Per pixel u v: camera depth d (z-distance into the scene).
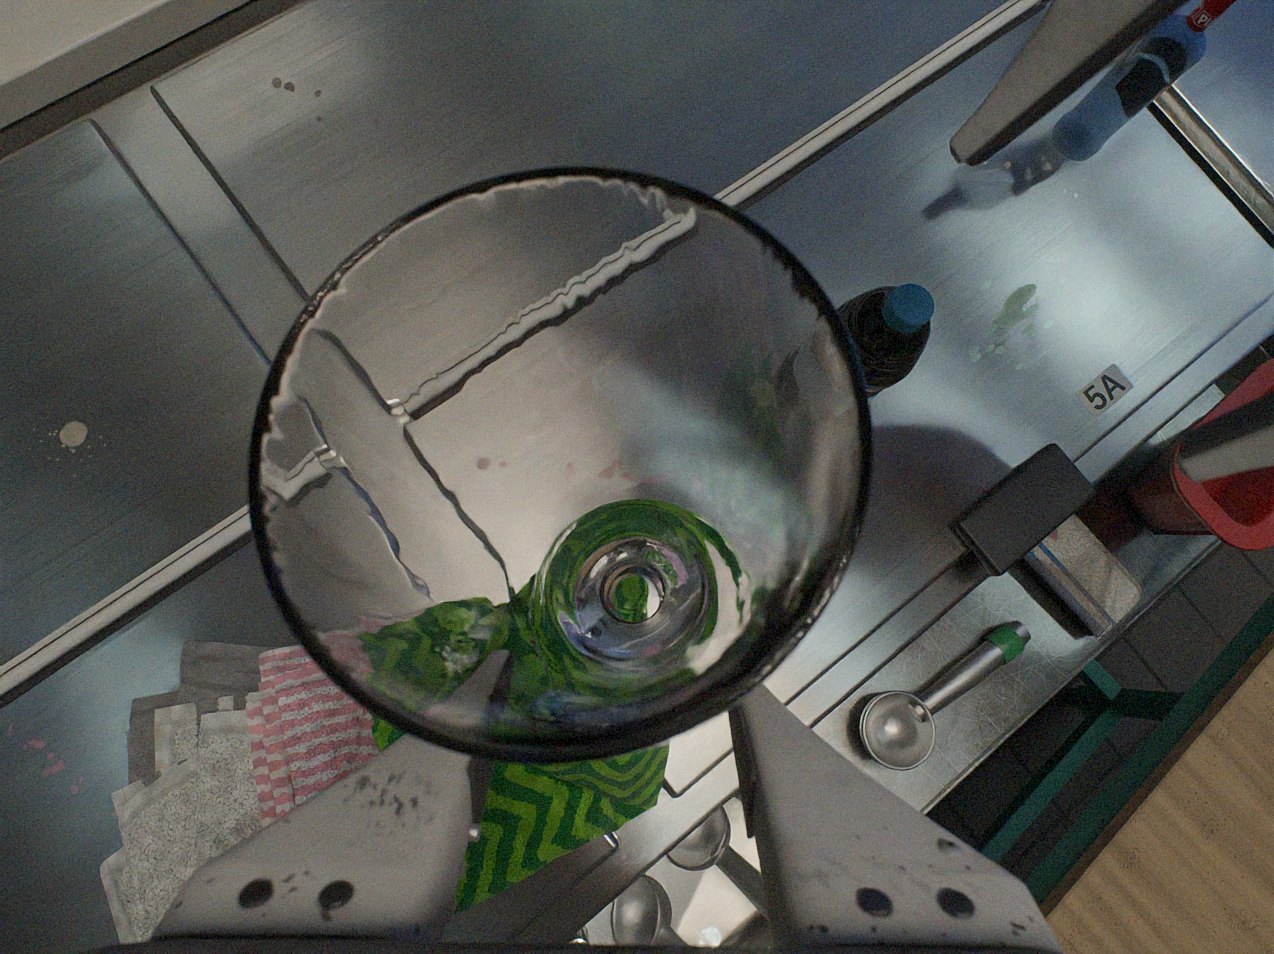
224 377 0.544
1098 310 0.625
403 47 0.607
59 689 0.496
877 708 0.663
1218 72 0.682
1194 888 0.554
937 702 0.652
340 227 0.574
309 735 0.445
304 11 0.604
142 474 0.526
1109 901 0.546
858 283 0.608
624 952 0.094
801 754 0.143
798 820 0.126
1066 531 0.696
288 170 0.578
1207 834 0.562
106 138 0.571
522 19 0.622
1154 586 0.718
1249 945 0.550
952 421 0.593
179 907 0.109
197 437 0.534
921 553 0.571
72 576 0.509
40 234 0.550
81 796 0.485
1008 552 0.566
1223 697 0.591
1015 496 0.575
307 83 0.593
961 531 0.569
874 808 0.129
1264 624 0.629
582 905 0.527
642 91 0.621
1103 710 1.353
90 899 0.475
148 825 0.451
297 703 0.450
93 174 0.562
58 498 0.518
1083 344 0.617
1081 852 0.570
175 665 0.505
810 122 0.631
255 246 0.592
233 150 0.577
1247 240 0.652
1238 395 0.651
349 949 0.094
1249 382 0.655
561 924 0.524
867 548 0.567
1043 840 1.433
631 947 0.095
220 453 0.534
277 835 0.122
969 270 0.620
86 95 0.603
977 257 0.623
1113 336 0.622
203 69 0.587
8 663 0.494
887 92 0.636
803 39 0.646
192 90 0.582
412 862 0.117
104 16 0.570
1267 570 1.581
